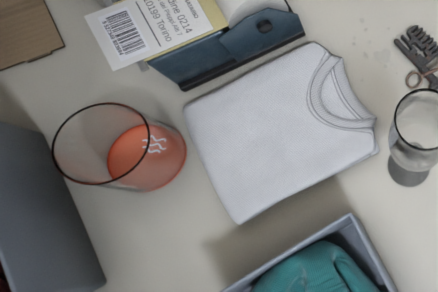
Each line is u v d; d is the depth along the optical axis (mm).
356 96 531
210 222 481
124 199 485
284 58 519
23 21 534
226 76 530
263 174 483
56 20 539
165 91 521
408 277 474
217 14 471
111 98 516
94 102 514
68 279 416
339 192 496
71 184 487
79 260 441
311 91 516
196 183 492
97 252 469
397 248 482
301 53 523
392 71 543
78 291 428
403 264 477
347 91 525
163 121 511
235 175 481
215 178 479
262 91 508
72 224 459
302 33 541
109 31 458
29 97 512
